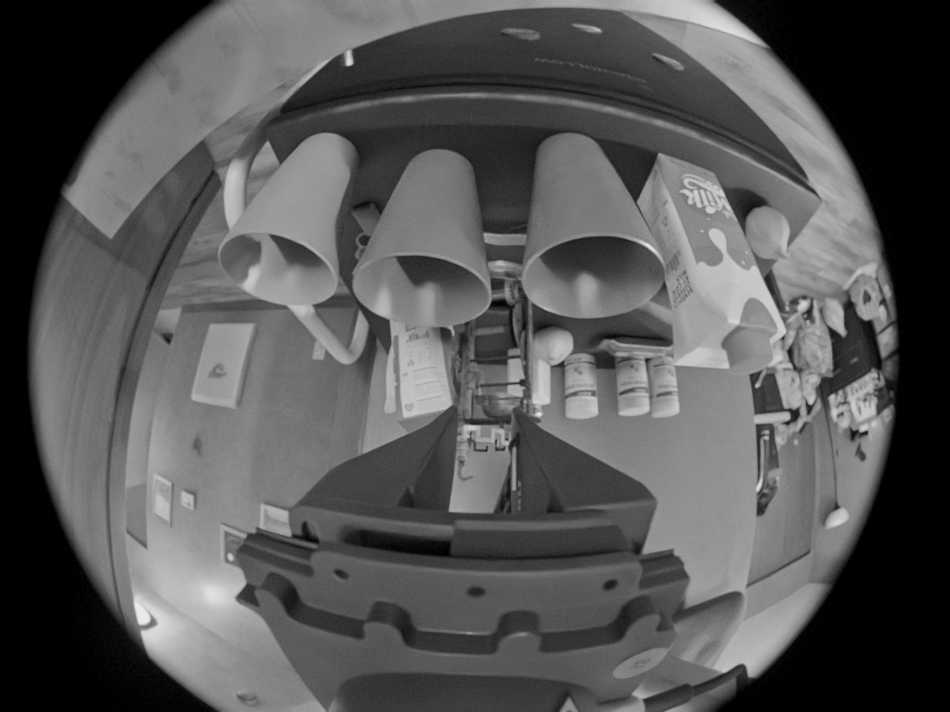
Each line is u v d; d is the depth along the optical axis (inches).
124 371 27.98
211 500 63.55
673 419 22.09
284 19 3.52
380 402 23.79
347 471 2.83
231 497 64.05
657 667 4.23
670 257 7.02
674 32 18.01
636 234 5.32
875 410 37.37
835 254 38.03
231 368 74.11
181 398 73.89
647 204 8.14
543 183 6.77
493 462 21.96
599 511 2.22
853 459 49.64
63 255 13.96
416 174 7.65
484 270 7.05
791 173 5.99
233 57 4.04
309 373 74.62
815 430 74.87
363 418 22.89
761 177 6.42
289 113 7.10
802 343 62.33
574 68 7.12
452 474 4.81
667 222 7.01
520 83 6.86
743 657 33.96
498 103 6.75
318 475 66.13
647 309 12.13
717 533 18.35
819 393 76.85
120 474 25.14
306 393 72.90
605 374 23.68
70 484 14.47
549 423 22.68
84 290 18.72
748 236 8.02
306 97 7.21
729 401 22.11
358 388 23.64
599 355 20.33
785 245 6.97
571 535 2.03
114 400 25.95
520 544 1.97
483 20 10.17
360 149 8.21
